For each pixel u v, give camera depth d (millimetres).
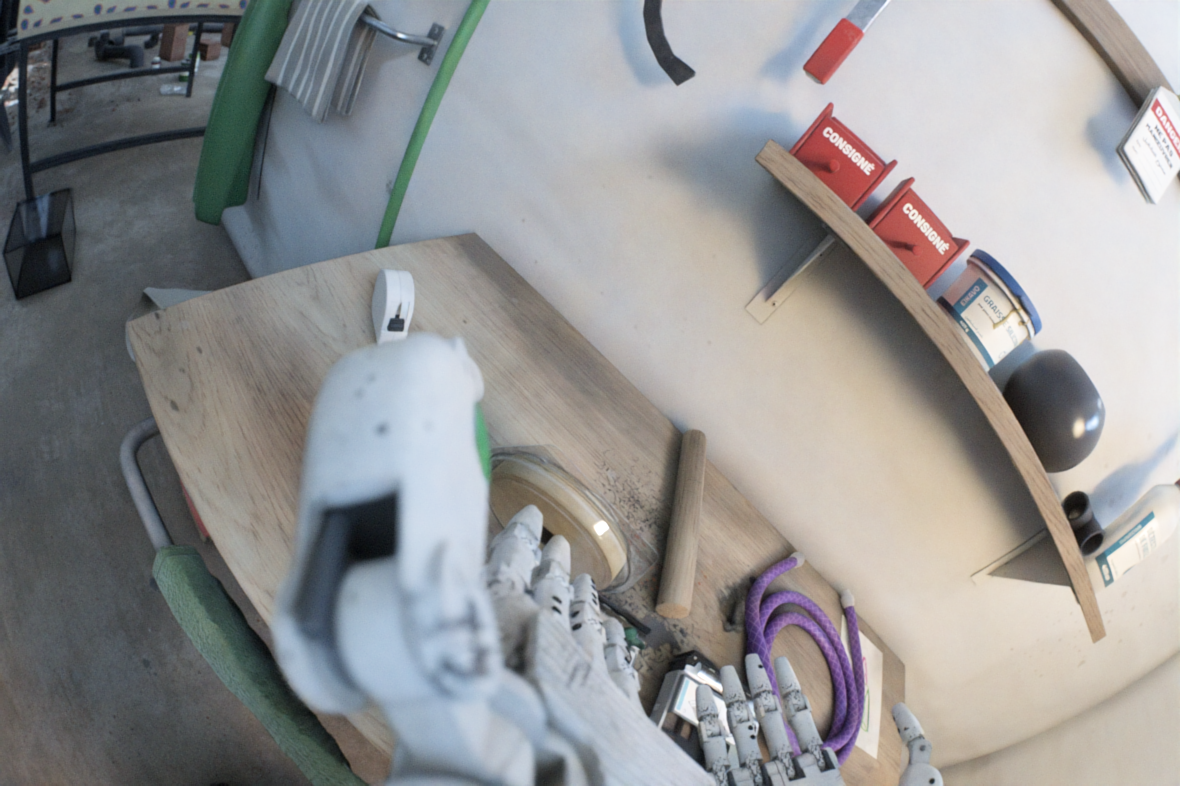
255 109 752
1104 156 181
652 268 513
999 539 383
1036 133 226
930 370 384
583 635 128
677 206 467
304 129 764
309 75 559
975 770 449
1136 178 144
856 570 514
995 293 245
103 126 999
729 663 352
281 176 880
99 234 828
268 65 693
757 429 522
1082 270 244
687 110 415
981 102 250
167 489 693
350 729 643
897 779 326
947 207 316
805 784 147
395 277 357
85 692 296
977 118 261
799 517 534
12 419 410
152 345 231
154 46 1578
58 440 514
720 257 466
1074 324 267
